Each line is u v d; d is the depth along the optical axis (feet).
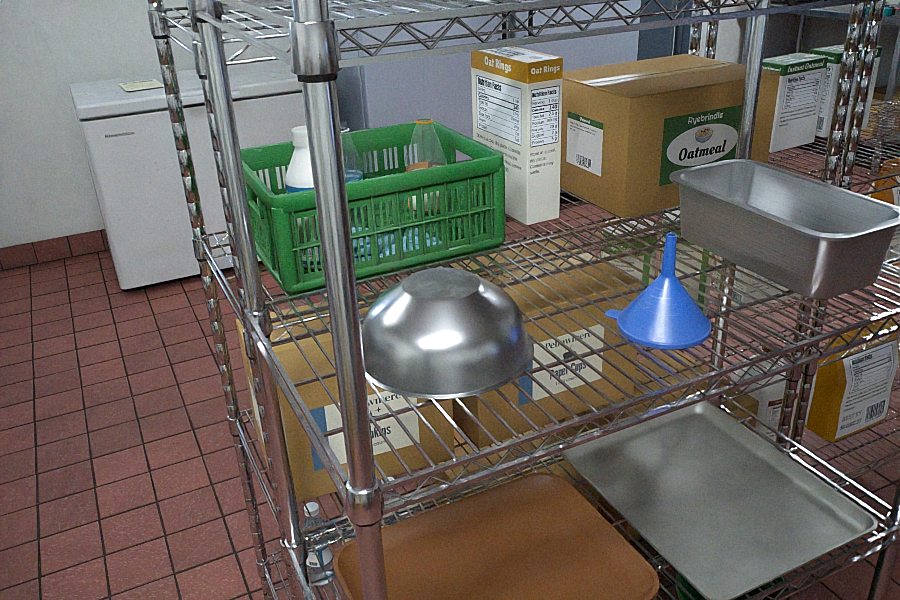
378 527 2.541
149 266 11.651
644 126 4.755
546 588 3.798
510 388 5.037
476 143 4.587
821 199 3.818
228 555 6.949
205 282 5.065
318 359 4.594
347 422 2.341
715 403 5.273
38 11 11.665
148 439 8.528
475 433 5.105
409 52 1.960
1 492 7.825
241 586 6.616
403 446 4.839
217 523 7.312
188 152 4.708
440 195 4.288
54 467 8.152
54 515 7.498
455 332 2.886
